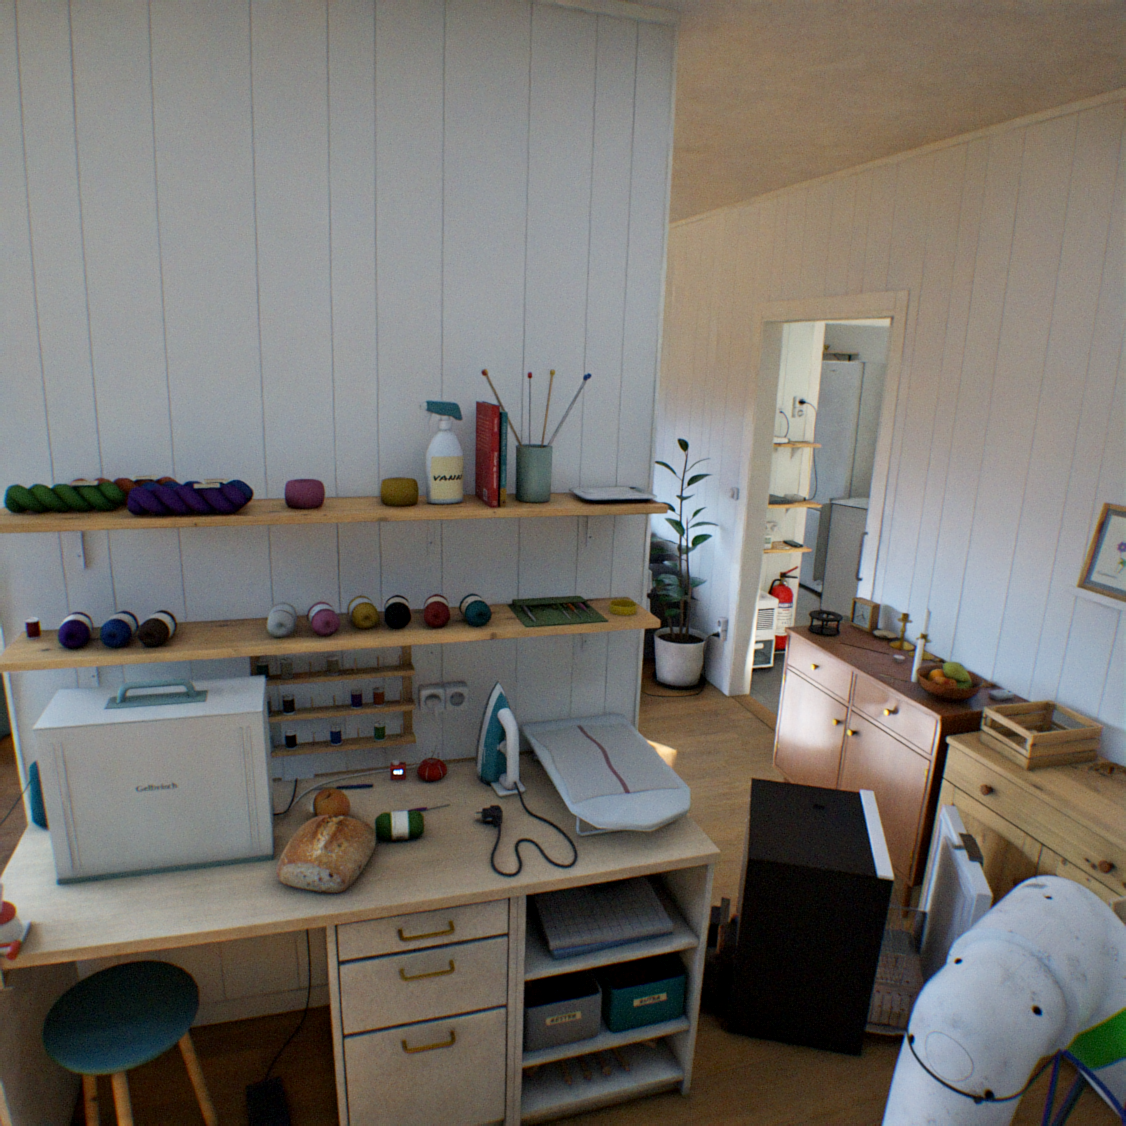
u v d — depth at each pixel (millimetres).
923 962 2371
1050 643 2541
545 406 2047
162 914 1542
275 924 1544
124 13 1576
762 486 4285
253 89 1683
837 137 2888
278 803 1954
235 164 1709
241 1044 2129
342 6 1691
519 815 1945
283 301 1807
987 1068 643
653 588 4809
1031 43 1925
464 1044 1772
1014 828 2242
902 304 3094
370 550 2006
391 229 1837
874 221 3227
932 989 692
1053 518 2511
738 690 4564
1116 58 1965
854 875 2031
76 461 1760
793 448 4910
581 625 1989
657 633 4743
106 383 1740
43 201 1619
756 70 2255
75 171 1623
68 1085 1869
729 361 4389
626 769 1993
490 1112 1845
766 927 2126
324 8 1682
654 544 5145
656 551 4374
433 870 1723
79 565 1809
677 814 1810
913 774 2616
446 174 1841
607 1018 1941
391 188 1814
